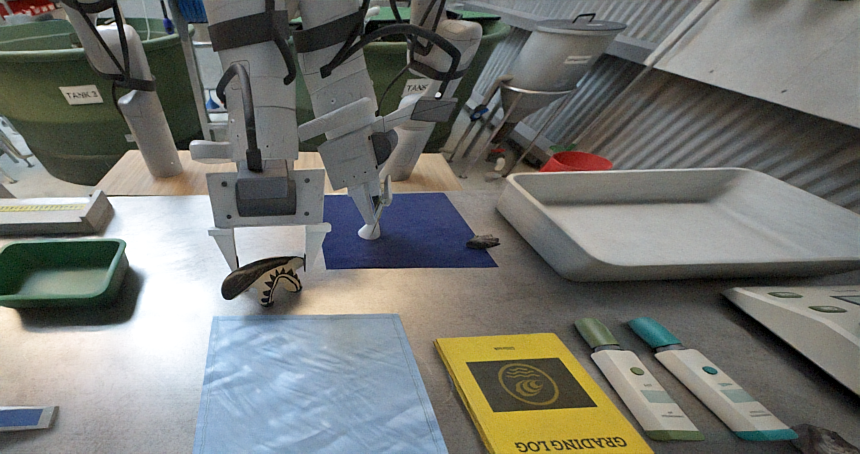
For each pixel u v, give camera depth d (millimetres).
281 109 273
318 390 339
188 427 316
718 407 310
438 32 505
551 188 547
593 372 348
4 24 3336
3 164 2581
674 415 295
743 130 1343
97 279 458
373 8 1666
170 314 416
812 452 279
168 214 576
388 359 363
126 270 464
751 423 291
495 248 494
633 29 1735
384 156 375
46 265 480
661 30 1613
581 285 437
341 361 362
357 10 295
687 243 488
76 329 402
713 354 361
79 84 1680
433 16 496
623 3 1780
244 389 342
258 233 532
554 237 444
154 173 788
